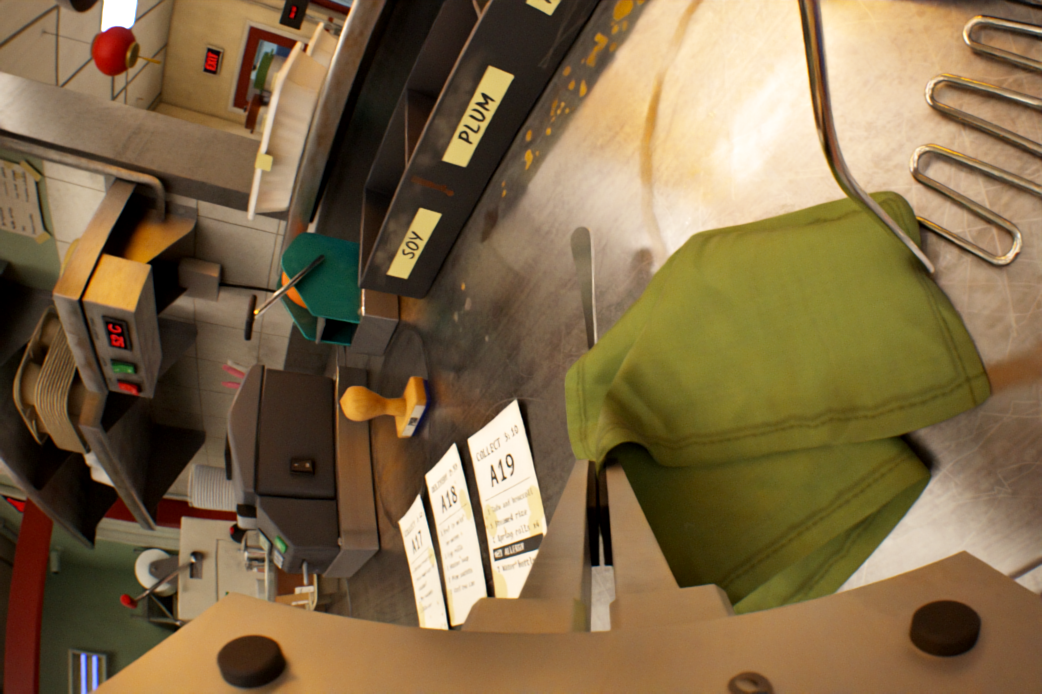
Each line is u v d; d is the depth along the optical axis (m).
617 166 0.253
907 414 0.103
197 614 0.851
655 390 0.154
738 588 0.116
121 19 2.446
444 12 0.418
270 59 2.259
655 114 0.236
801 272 0.127
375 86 0.610
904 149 0.129
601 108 0.278
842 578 0.111
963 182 0.112
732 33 0.201
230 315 0.830
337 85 0.446
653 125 0.235
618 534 0.076
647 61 0.250
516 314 0.308
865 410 0.112
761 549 0.123
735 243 0.151
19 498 1.031
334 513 0.480
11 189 0.458
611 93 0.272
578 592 0.057
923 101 0.125
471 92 0.326
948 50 0.119
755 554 0.122
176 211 0.631
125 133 0.568
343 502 0.483
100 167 0.509
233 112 4.483
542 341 0.276
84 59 2.113
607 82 0.278
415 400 0.392
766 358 0.141
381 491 0.492
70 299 0.391
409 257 0.419
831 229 0.121
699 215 0.198
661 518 0.127
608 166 0.259
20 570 0.735
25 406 0.478
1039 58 0.094
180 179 0.600
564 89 0.321
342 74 0.440
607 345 0.202
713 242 0.162
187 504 1.381
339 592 0.635
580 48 0.316
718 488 0.136
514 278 0.321
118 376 0.511
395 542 0.428
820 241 0.123
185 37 3.702
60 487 0.792
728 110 0.196
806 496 0.124
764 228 0.167
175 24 3.564
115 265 0.464
